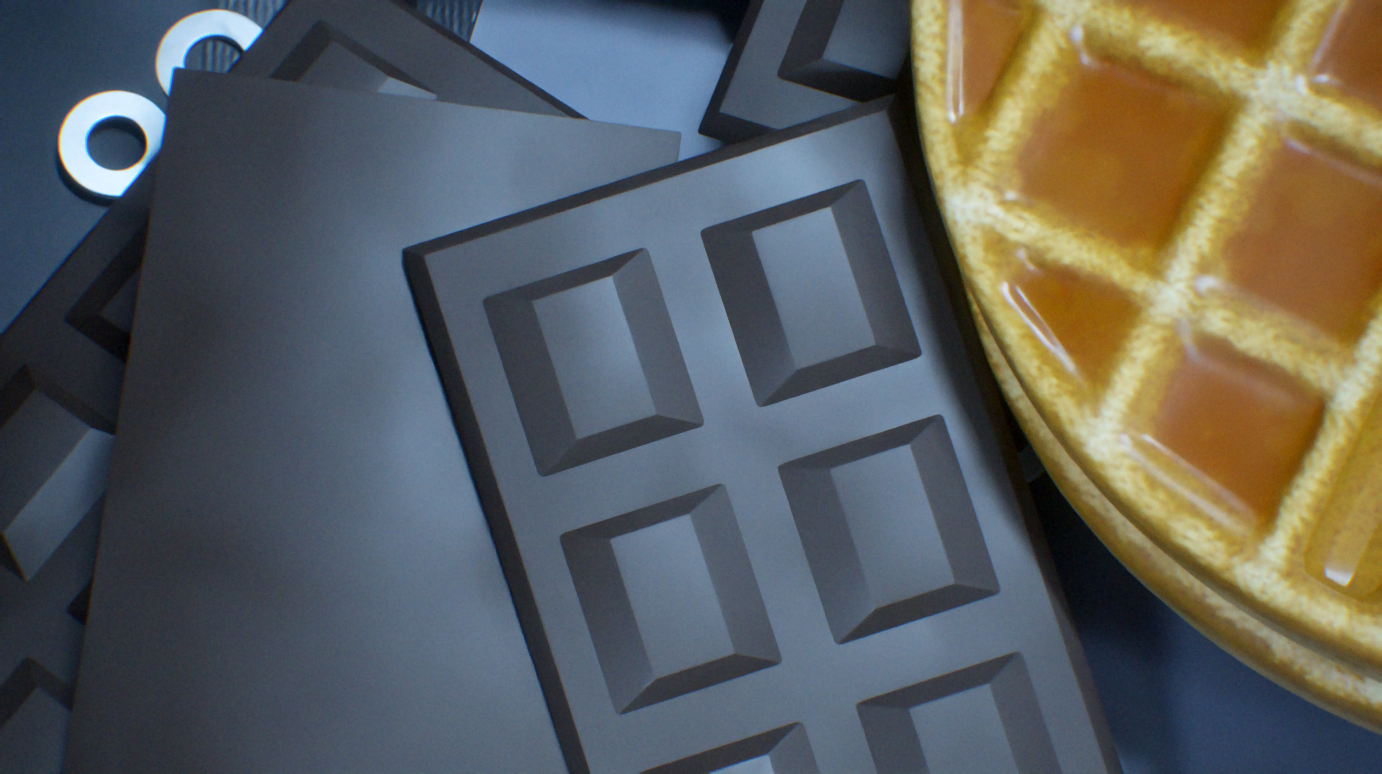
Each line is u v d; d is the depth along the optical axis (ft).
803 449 1.559
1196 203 1.481
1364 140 1.461
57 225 1.804
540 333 1.551
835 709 1.550
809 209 1.557
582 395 1.548
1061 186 1.507
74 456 1.646
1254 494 1.471
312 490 1.577
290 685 1.569
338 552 1.574
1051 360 1.495
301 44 1.718
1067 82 1.509
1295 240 1.472
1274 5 1.480
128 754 1.570
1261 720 1.608
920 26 1.524
